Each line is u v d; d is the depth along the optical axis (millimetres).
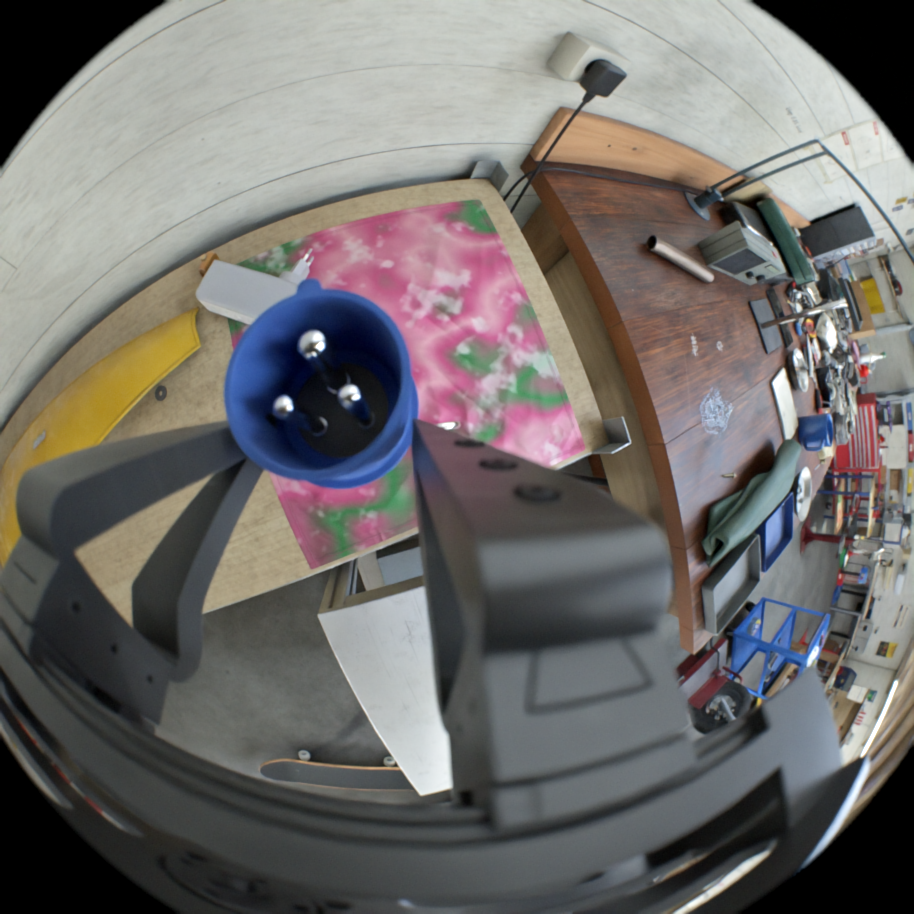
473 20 117
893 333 1328
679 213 466
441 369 389
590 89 191
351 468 71
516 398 410
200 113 121
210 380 324
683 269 451
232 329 329
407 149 322
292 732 1076
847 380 721
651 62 153
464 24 122
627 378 446
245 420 73
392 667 454
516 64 192
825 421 472
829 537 1786
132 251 230
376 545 369
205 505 68
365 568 1048
